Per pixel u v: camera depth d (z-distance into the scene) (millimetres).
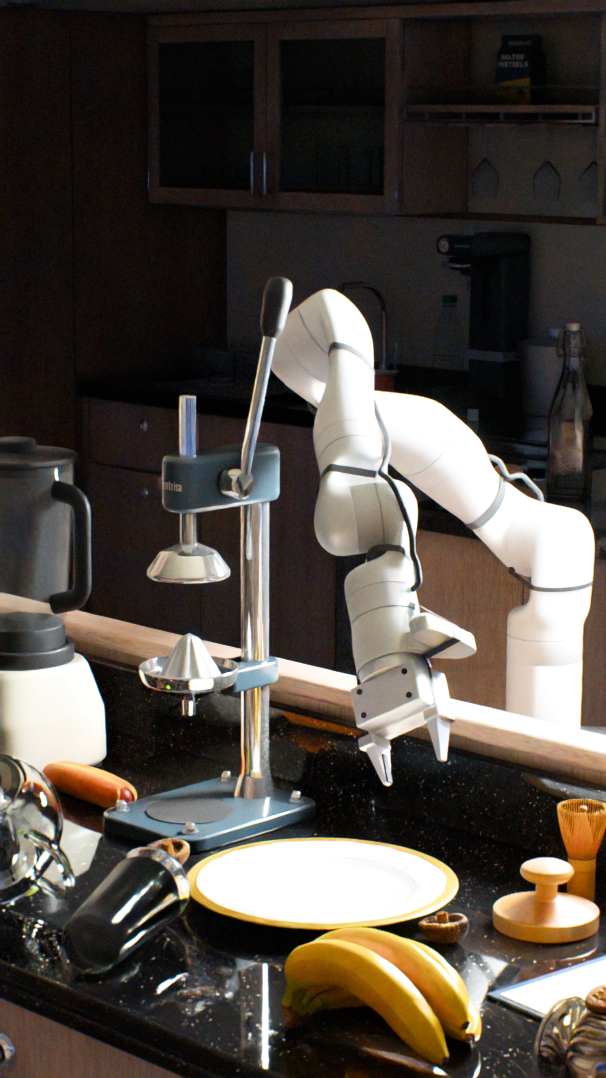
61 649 2643
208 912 2206
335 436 2382
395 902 2211
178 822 2421
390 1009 1822
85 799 2543
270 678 2491
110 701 2843
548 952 2106
